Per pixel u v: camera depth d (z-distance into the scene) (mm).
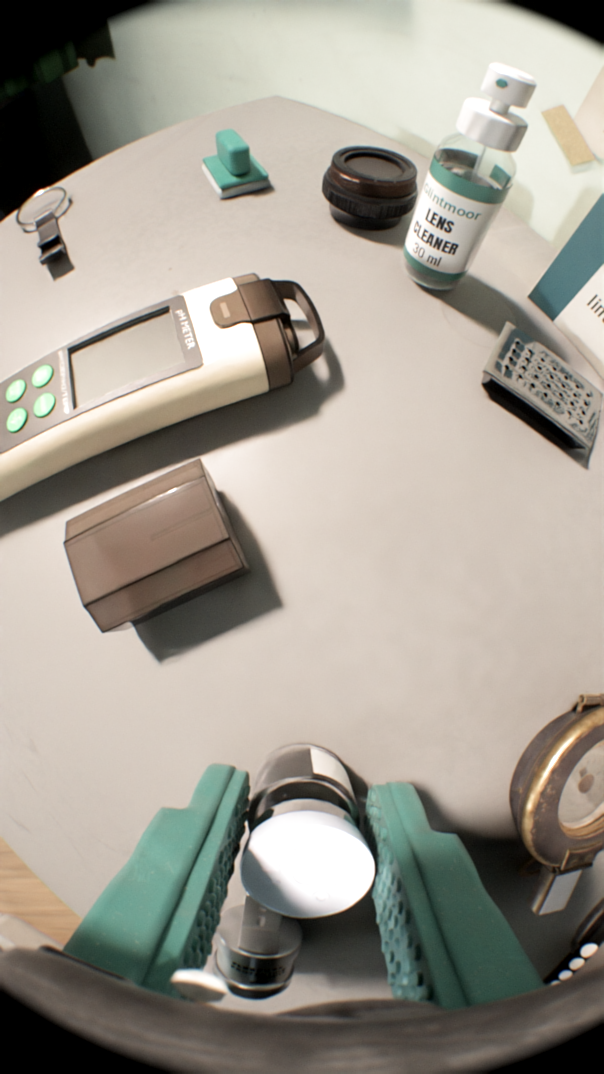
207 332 105
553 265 127
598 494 136
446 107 130
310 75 152
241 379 110
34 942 176
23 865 220
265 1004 86
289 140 164
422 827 66
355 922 100
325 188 133
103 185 149
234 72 173
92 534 92
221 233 144
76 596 114
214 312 104
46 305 131
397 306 142
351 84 146
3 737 101
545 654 124
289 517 124
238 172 138
